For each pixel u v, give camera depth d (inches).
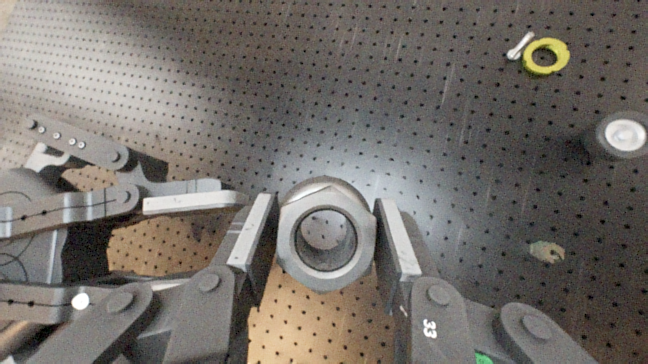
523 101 13.77
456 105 14.59
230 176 17.53
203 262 17.01
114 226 4.73
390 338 13.57
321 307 14.69
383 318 13.81
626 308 11.44
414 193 14.41
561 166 12.88
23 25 26.39
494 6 14.93
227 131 18.16
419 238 3.12
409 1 16.29
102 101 21.76
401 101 15.41
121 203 3.77
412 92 15.33
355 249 3.19
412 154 14.77
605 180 12.35
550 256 11.61
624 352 11.23
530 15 14.36
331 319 14.46
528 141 13.42
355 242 3.20
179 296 2.42
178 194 3.91
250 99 18.10
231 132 18.06
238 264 2.59
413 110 15.15
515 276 12.64
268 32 18.62
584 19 13.66
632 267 11.61
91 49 23.17
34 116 4.27
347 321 14.23
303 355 14.53
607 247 11.94
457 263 13.35
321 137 16.32
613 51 13.10
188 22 20.73
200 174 18.16
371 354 13.68
